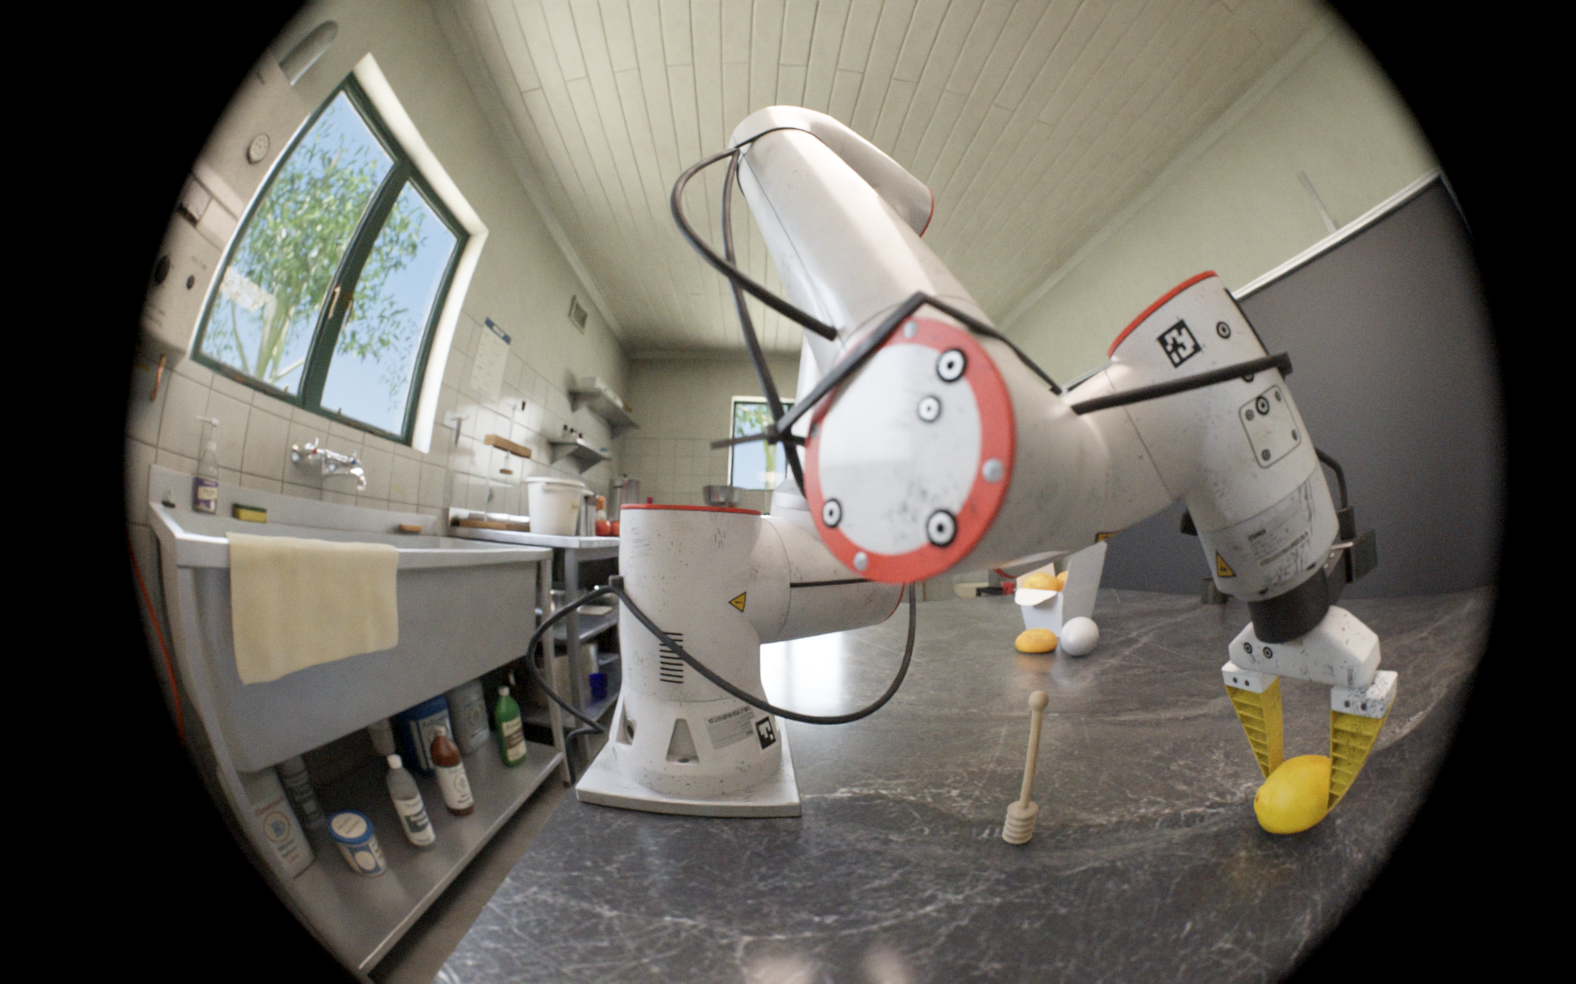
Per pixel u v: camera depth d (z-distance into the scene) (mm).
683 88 1111
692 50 944
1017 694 449
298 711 198
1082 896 115
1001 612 1005
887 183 377
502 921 79
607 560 3064
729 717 271
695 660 250
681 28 839
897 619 1001
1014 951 91
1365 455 339
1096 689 414
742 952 107
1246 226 890
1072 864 145
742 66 1042
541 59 800
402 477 956
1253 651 137
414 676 518
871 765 314
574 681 1208
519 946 68
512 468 1713
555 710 1076
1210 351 123
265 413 368
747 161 260
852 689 518
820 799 261
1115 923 84
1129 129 1061
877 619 409
